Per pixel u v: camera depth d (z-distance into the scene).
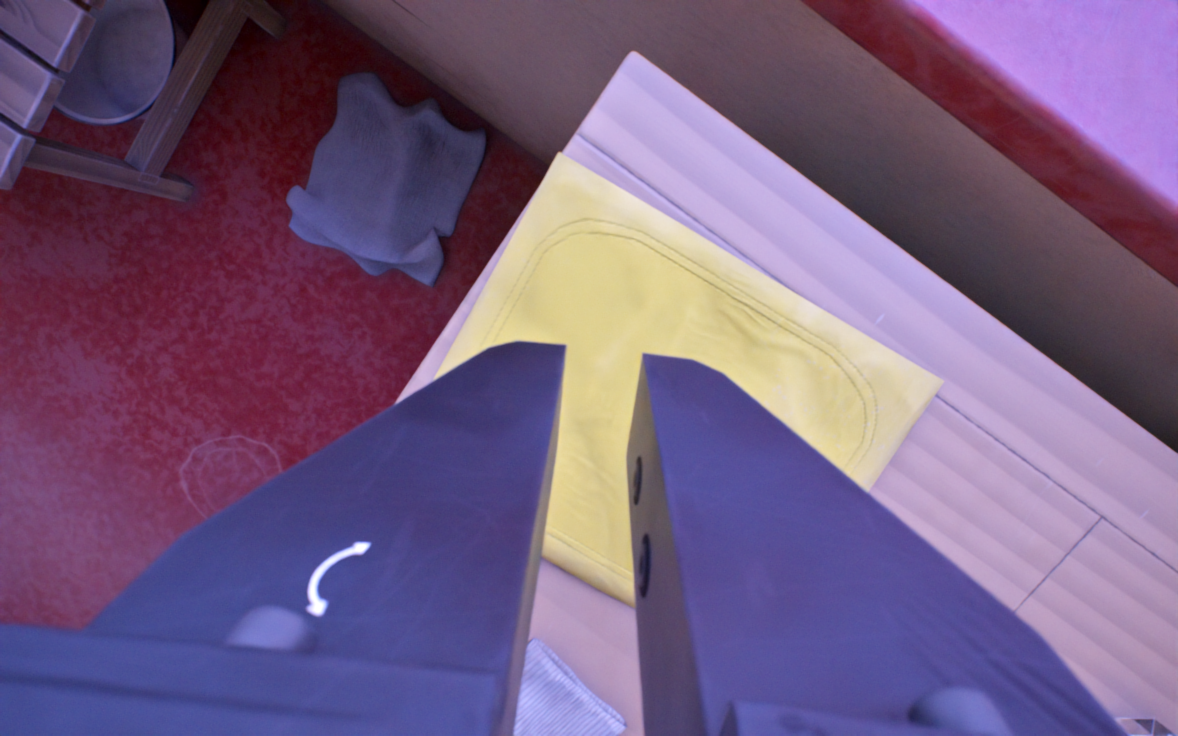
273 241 1.174
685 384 0.089
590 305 0.266
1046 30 0.198
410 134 1.089
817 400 0.268
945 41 0.202
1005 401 0.267
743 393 0.088
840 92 0.286
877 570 0.053
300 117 1.135
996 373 0.265
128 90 1.141
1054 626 0.282
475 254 1.159
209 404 1.233
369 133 1.125
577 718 0.295
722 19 0.295
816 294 0.264
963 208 0.309
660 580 0.059
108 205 1.179
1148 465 0.268
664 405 0.081
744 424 0.078
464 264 1.163
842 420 0.269
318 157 1.136
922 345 0.265
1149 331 0.300
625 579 0.285
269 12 1.052
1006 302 0.377
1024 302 0.361
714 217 0.261
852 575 0.052
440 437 0.068
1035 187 0.256
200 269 1.190
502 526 0.053
